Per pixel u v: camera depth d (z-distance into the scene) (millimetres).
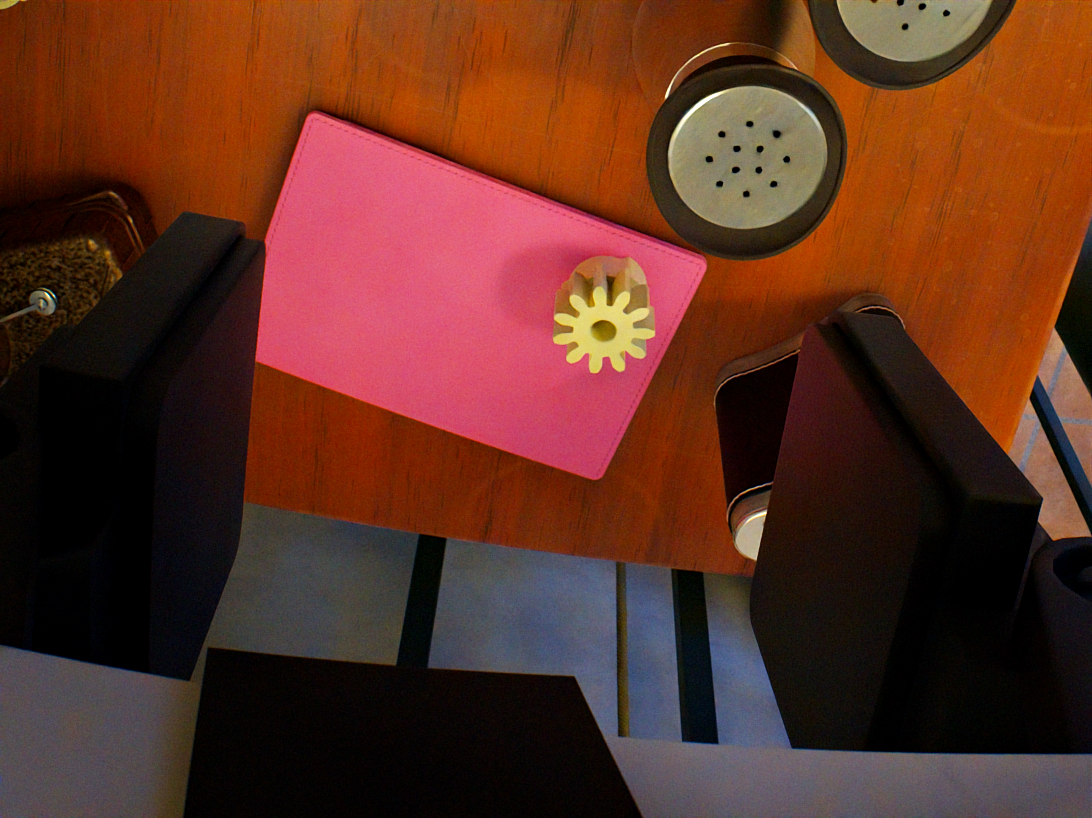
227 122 432
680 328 472
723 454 435
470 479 486
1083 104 458
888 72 334
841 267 470
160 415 74
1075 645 68
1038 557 79
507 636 1568
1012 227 471
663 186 340
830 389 107
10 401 81
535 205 442
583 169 449
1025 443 1479
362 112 435
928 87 450
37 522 62
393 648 1500
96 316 80
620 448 487
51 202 427
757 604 117
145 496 74
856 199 461
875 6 328
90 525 69
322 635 1489
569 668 1541
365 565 1624
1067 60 452
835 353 109
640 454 488
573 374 465
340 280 445
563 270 451
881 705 83
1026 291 480
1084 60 453
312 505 485
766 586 116
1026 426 1471
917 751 80
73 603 66
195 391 85
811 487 108
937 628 81
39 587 64
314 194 434
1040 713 65
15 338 407
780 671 106
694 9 379
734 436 435
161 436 75
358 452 478
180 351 81
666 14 386
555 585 1677
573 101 441
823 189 345
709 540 505
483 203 441
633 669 1563
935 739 78
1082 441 1486
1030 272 478
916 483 84
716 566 509
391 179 435
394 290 448
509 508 492
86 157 431
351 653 1474
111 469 72
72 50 419
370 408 472
